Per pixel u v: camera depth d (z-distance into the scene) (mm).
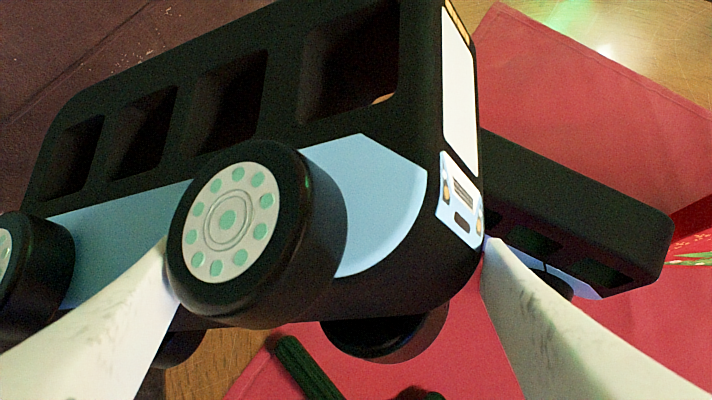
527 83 414
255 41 150
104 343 82
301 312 100
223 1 672
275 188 97
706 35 437
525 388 97
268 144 103
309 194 94
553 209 273
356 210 107
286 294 93
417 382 338
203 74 158
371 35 140
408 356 141
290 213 93
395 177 105
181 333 180
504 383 340
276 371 336
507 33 429
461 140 122
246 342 342
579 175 280
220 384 333
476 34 427
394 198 103
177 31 639
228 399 330
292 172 96
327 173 109
